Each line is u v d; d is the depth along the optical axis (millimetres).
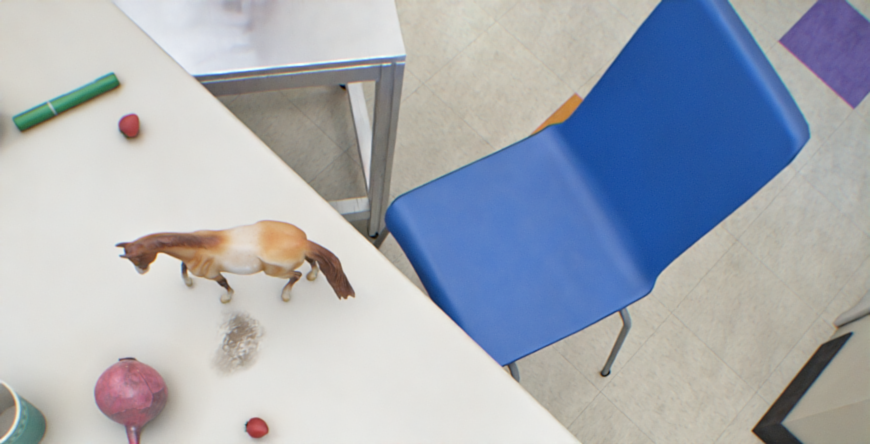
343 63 957
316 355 725
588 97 1036
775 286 1637
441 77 1646
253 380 713
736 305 1617
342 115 1600
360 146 1437
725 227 1653
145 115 755
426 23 1670
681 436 1541
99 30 769
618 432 1527
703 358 1582
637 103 974
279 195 754
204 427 699
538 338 1065
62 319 704
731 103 855
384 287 747
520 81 1667
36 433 657
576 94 1678
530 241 1107
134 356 705
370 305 742
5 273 707
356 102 1456
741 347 1598
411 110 1621
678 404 1554
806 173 1707
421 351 738
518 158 1122
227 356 715
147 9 934
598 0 1737
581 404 1530
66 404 689
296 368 721
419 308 747
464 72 1656
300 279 739
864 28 1815
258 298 730
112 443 687
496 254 1094
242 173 755
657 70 924
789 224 1674
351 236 754
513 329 1067
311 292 738
